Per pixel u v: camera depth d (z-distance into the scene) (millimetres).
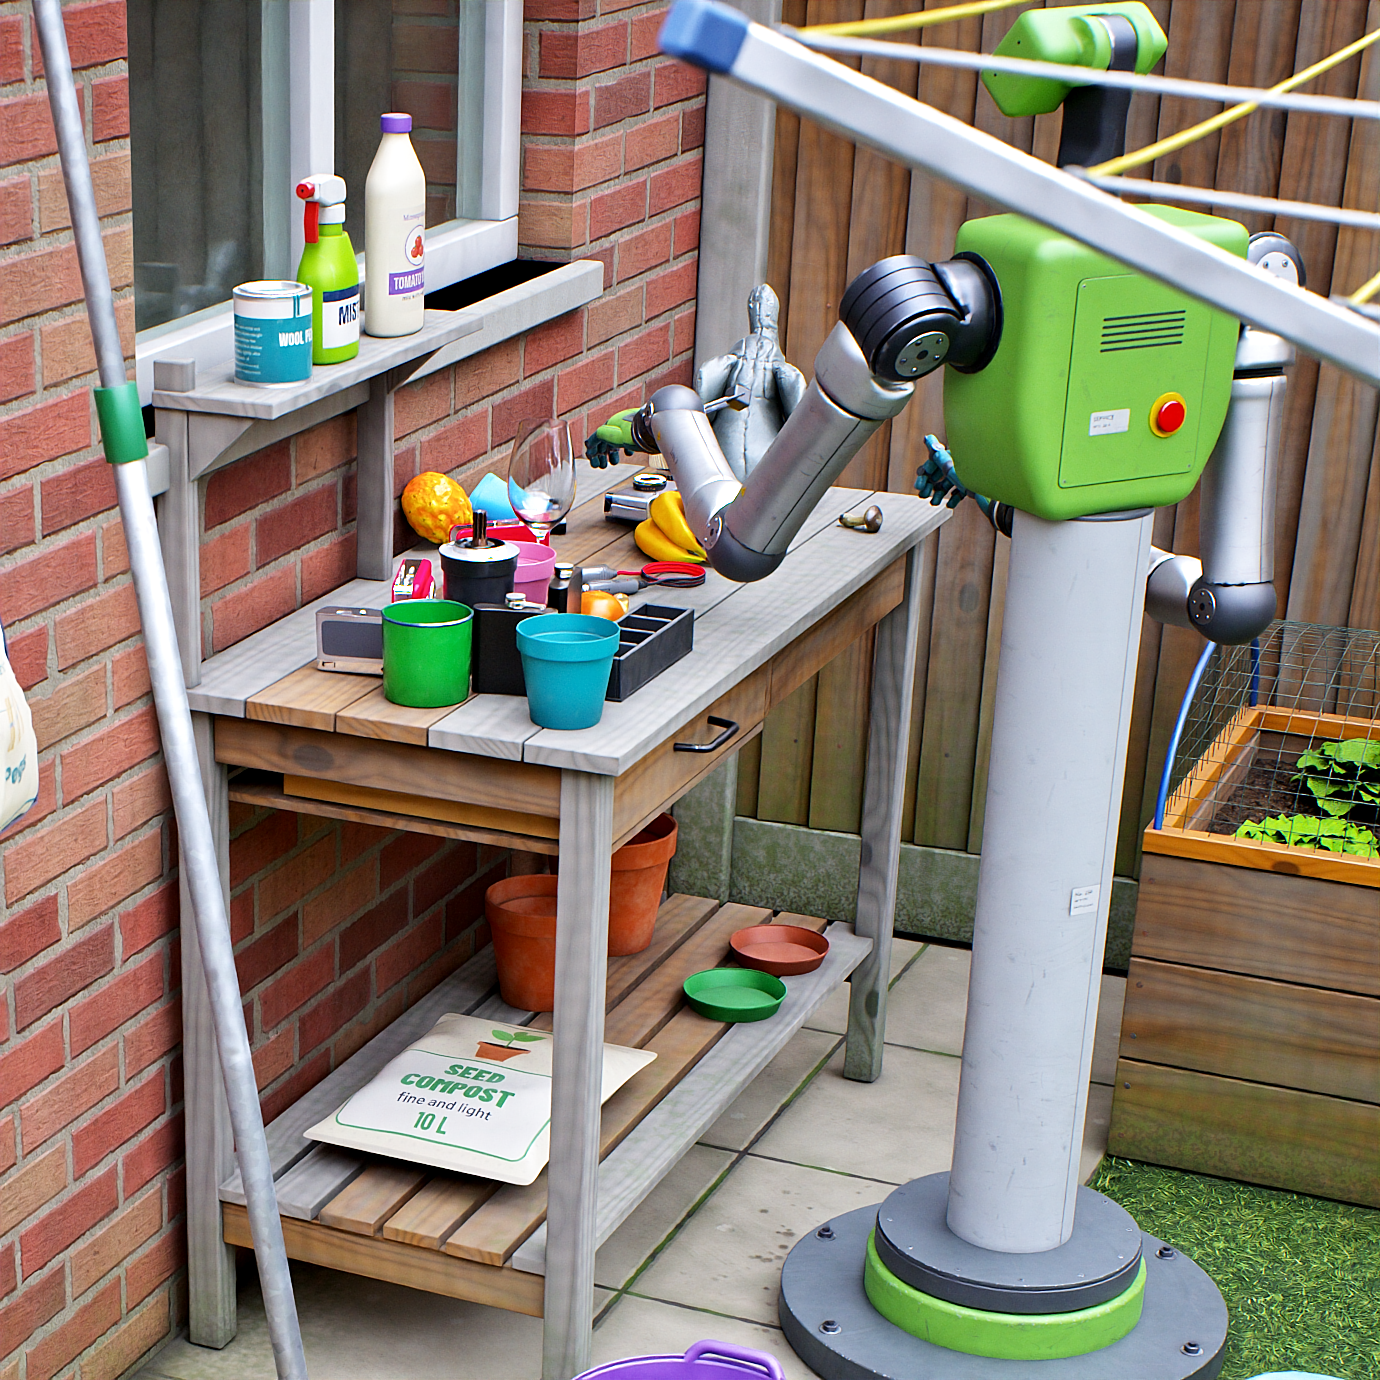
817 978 4251
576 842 3276
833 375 3274
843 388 3271
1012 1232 3681
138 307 4967
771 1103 4418
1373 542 4430
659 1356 3408
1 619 3144
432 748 3326
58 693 3273
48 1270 3498
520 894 4212
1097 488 3298
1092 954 3545
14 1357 3467
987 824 3531
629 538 3982
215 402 3257
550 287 4142
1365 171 4248
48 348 3124
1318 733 4464
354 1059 4020
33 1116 3400
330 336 3380
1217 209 4356
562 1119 3418
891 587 4106
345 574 3833
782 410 4057
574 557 3901
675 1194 4160
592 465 3998
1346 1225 4059
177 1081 3693
